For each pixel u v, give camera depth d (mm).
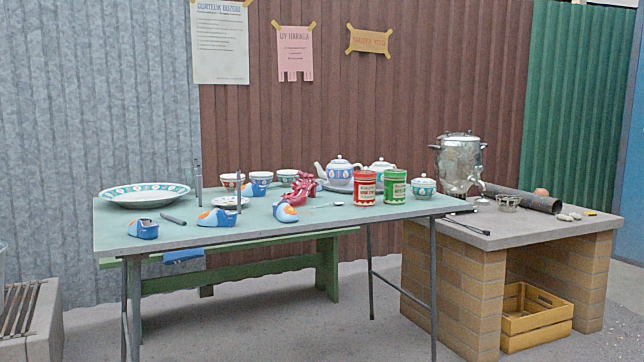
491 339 2011
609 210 4153
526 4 3333
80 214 2318
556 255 2405
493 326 2004
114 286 2442
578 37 3632
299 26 2637
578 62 3666
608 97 3871
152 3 2301
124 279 1887
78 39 2209
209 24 2428
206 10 2411
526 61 3447
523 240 1952
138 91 2355
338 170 2058
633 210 3194
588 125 3850
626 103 3180
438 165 2239
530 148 3585
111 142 2324
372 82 2903
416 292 2357
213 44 2453
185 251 2178
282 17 2610
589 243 2239
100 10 2212
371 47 2851
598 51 3754
